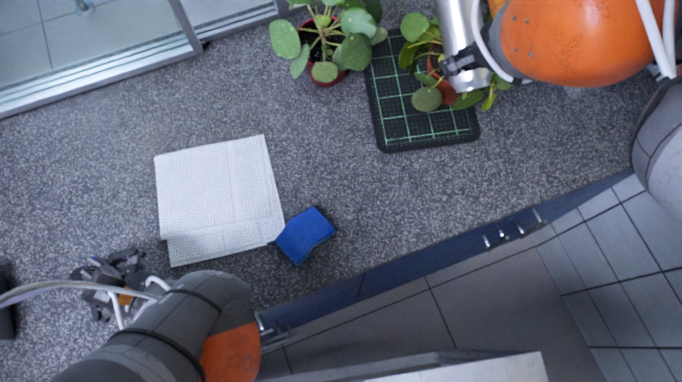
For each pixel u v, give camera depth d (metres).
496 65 0.543
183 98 1.016
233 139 0.983
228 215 0.921
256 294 0.880
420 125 0.986
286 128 0.990
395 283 1.531
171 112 1.005
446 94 0.949
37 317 0.871
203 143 0.981
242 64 1.042
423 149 0.972
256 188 0.941
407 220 0.924
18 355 0.850
